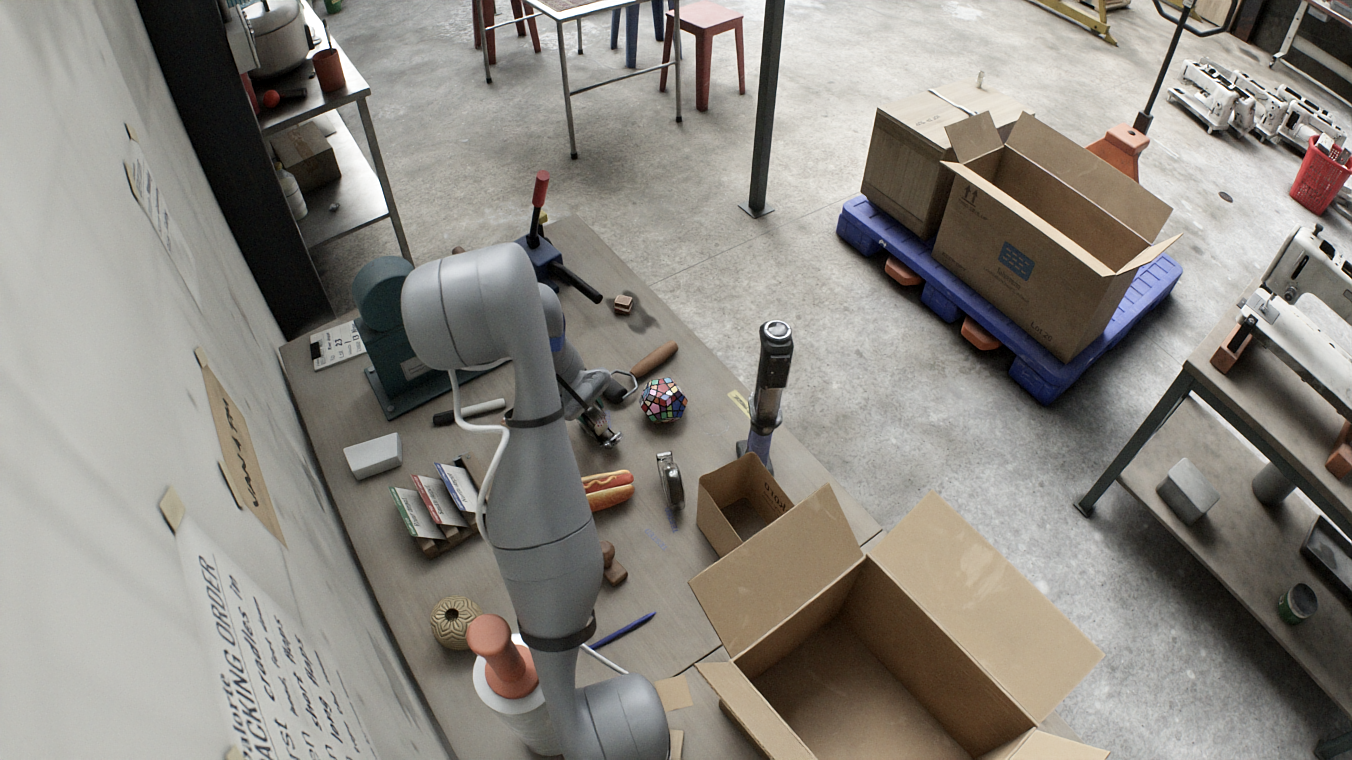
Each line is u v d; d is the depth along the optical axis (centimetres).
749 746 90.7
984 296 240.5
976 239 231.9
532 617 58.4
